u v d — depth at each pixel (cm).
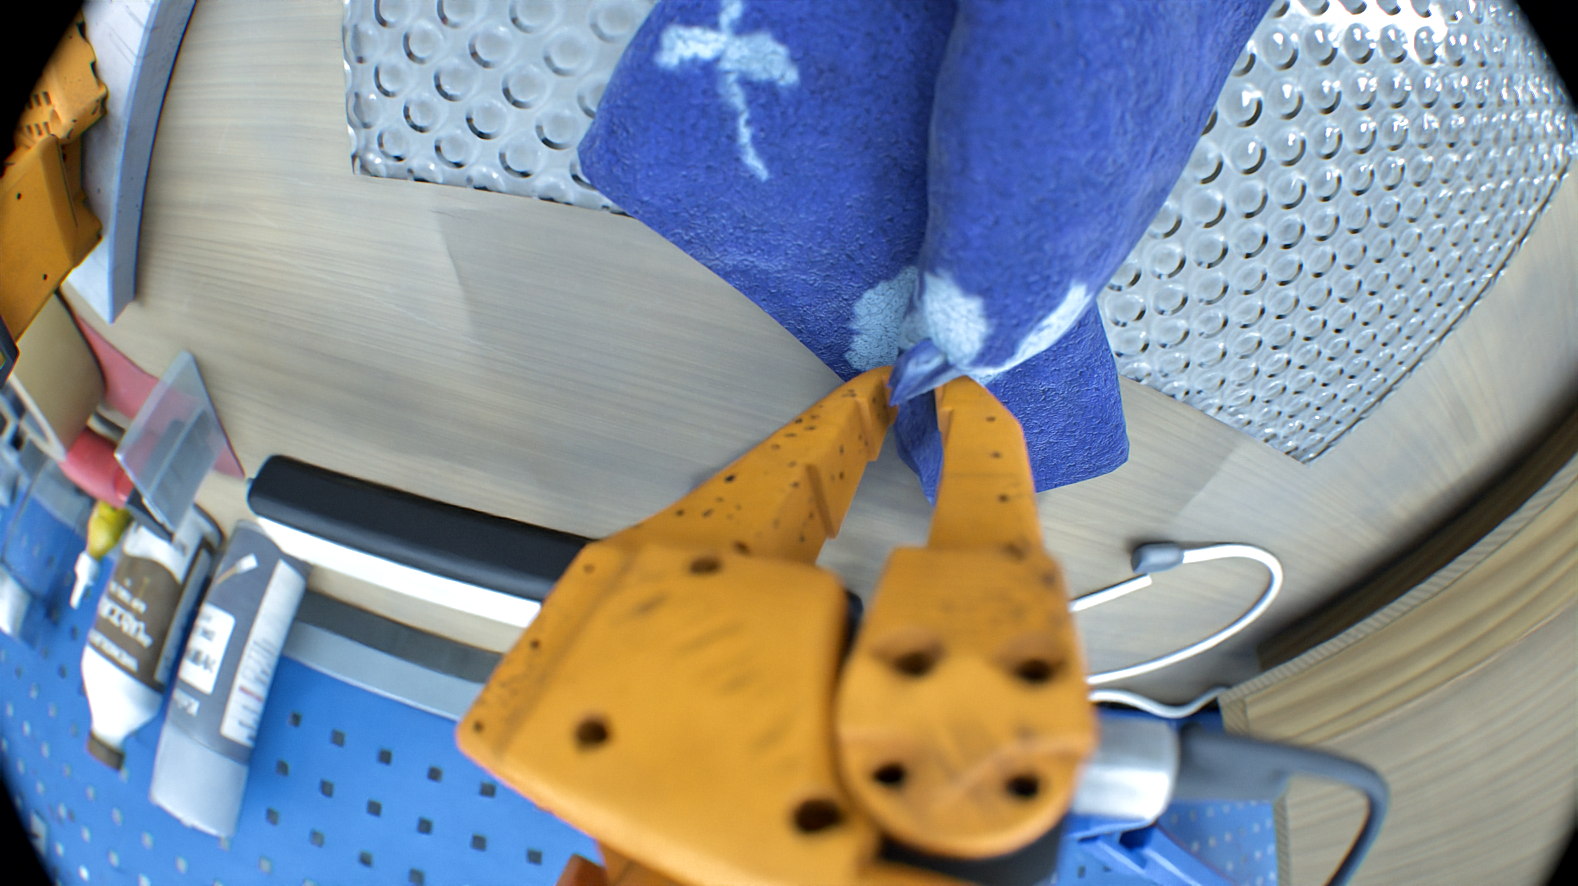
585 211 11.4
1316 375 13.0
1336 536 20.0
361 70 8.0
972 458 8.5
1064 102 6.1
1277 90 7.3
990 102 6.4
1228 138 8.5
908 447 11.0
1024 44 5.5
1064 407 13.0
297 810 24.3
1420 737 14.9
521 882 28.6
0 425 18.6
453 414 17.1
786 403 16.0
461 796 30.3
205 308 12.8
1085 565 22.4
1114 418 13.3
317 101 8.3
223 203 9.9
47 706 14.0
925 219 10.4
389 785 28.6
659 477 19.1
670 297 13.3
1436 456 14.8
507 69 8.7
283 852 22.1
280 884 20.6
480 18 7.7
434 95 8.9
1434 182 7.1
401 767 29.6
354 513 19.5
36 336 9.0
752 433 17.1
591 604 6.7
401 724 31.2
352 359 15.1
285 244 11.4
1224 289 11.5
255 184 9.7
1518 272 7.5
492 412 16.9
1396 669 16.9
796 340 14.2
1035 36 5.4
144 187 8.5
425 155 10.0
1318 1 5.4
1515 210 6.1
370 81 8.3
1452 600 14.6
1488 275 8.2
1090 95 6.0
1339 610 25.5
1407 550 21.0
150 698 19.0
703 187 9.7
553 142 10.1
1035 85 6.0
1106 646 30.0
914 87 8.2
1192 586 23.9
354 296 13.1
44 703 13.8
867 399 10.6
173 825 17.9
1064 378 12.3
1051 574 5.2
